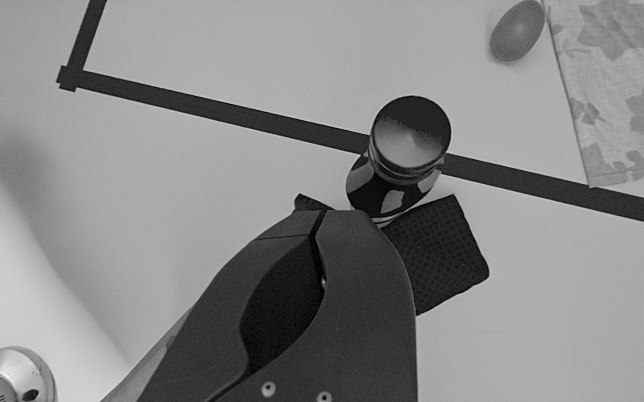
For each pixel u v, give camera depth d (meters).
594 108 0.323
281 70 0.372
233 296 0.100
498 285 0.320
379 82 0.357
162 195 0.372
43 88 0.406
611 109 0.322
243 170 0.364
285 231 0.132
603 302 0.308
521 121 0.335
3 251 0.387
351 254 0.110
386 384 0.072
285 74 0.371
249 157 0.365
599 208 0.317
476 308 0.320
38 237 0.384
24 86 0.409
